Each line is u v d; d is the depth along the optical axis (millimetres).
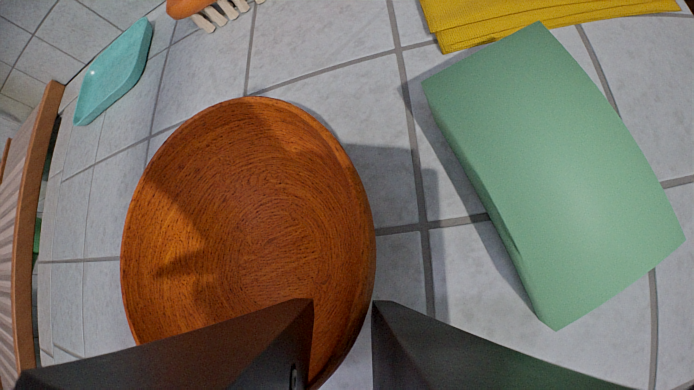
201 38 240
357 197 96
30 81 349
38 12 241
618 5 117
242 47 215
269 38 206
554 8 132
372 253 95
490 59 110
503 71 107
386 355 66
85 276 237
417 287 135
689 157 96
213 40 232
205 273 159
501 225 107
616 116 87
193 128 138
